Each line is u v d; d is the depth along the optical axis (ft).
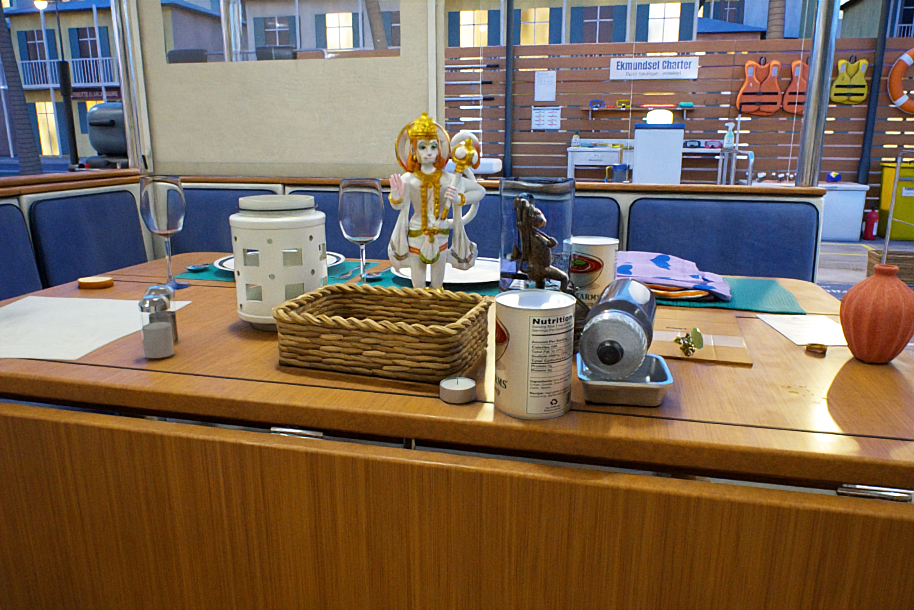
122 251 6.693
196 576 2.424
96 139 7.847
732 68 22.930
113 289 3.941
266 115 6.860
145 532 2.430
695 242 5.940
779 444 1.970
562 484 1.996
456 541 2.130
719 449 1.970
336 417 2.248
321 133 6.762
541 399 2.127
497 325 2.162
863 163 22.291
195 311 3.451
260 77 6.763
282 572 2.326
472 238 6.414
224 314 3.394
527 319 2.066
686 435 2.031
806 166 5.957
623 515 1.974
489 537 2.098
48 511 2.521
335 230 6.717
